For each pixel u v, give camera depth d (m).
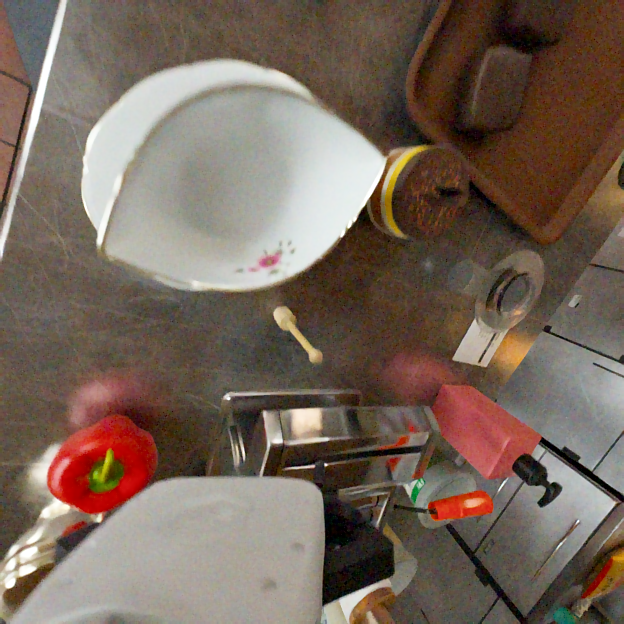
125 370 0.324
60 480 0.275
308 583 0.113
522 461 0.448
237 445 0.369
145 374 0.334
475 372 0.572
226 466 0.374
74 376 0.308
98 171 0.243
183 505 0.151
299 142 0.255
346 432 0.291
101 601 0.085
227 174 0.265
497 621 1.583
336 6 0.278
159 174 0.230
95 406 0.327
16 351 0.282
